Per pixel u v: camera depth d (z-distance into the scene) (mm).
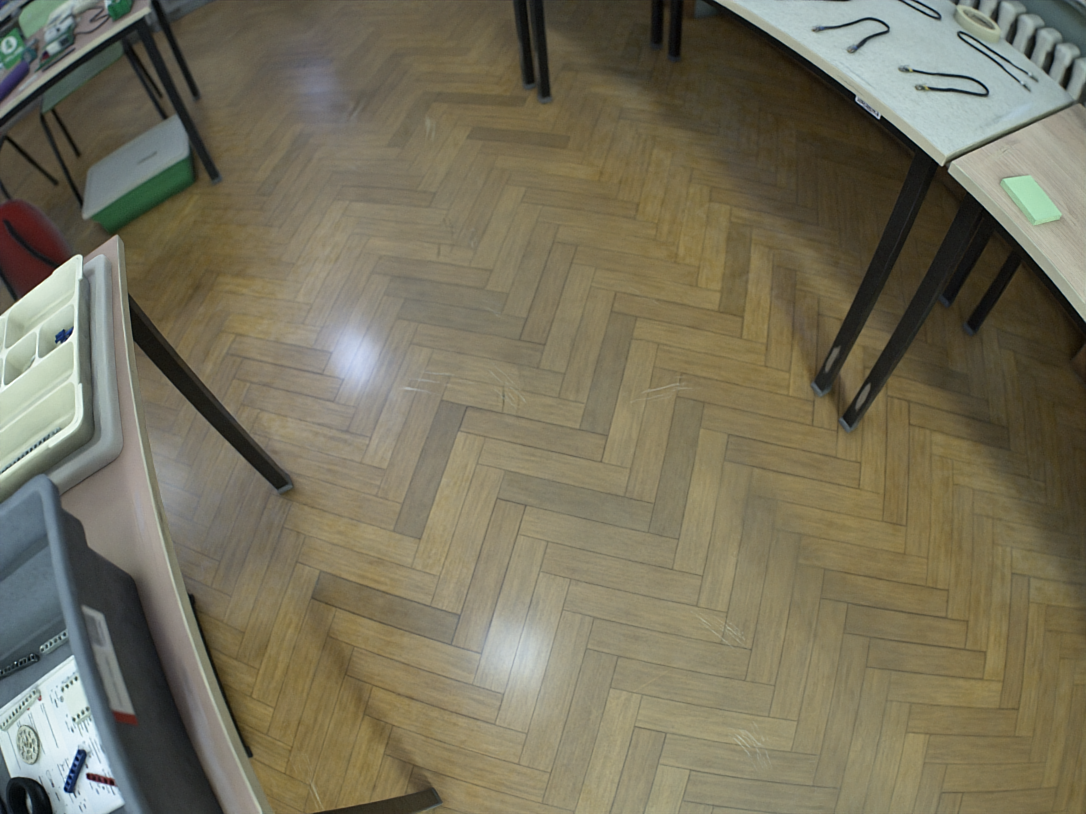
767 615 1139
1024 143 706
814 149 1714
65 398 563
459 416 1381
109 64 1643
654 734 1058
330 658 1160
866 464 1257
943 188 1631
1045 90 791
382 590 1219
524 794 1023
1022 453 1226
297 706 1116
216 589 1235
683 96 1853
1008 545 1133
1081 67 858
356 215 1695
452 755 1064
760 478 1266
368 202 1715
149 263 1716
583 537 1241
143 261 1725
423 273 1572
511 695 1112
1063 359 1329
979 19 890
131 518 531
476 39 2106
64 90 1630
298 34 2315
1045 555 1107
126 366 617
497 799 1021
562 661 1135
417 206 1687
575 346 1440
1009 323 1393
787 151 1711
